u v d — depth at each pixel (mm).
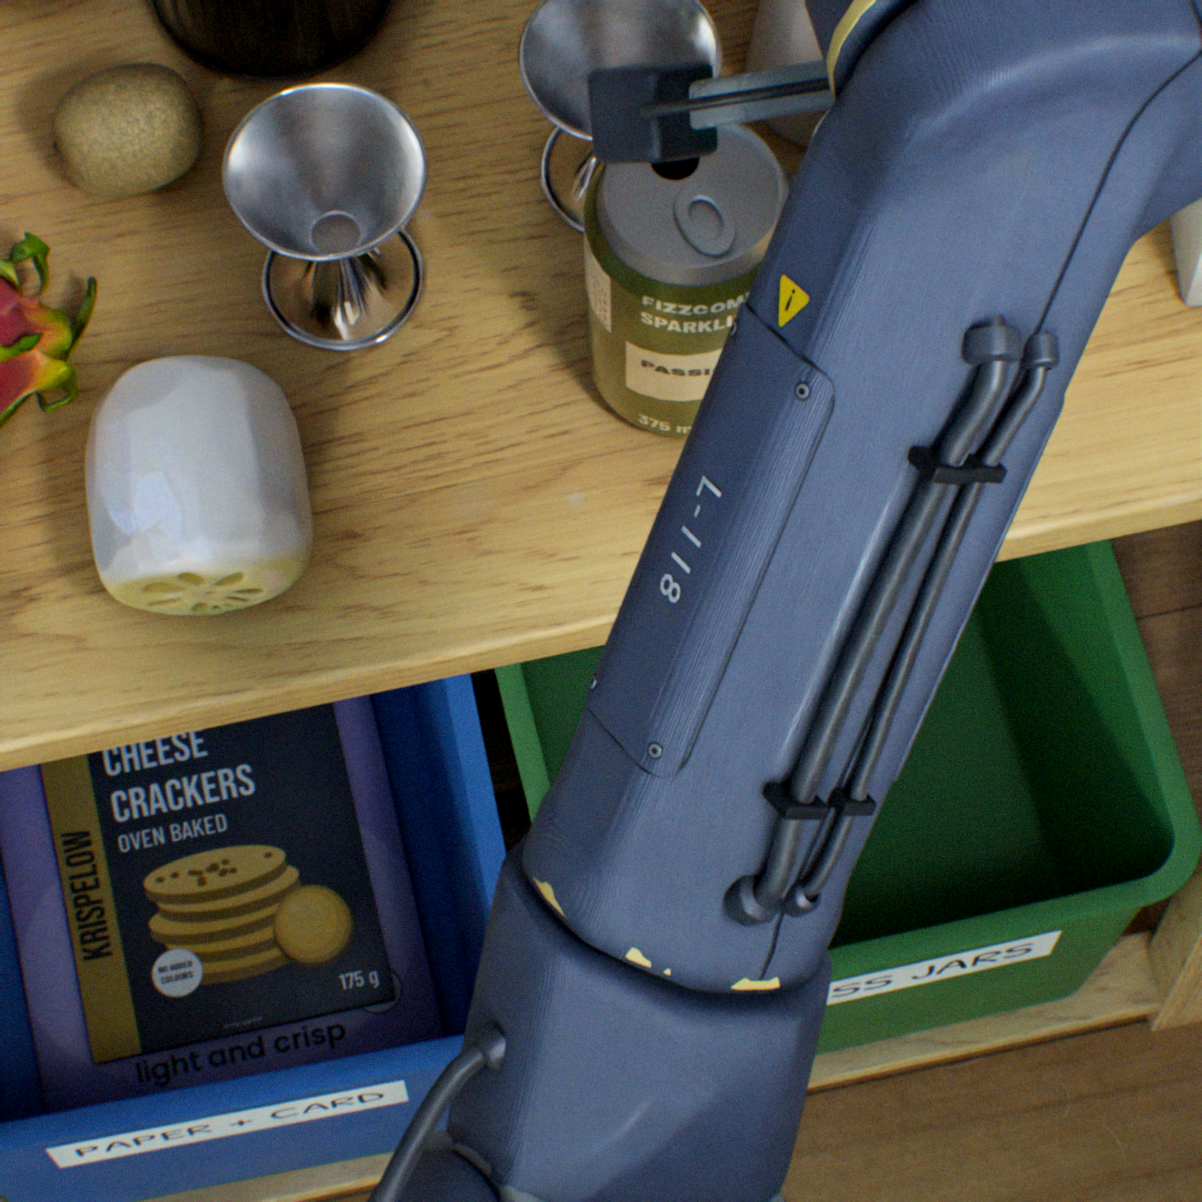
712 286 1063
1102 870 1801
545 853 846
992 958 1721
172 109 1169
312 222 1164
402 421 1172
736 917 821
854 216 763
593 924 834
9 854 1894
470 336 1184
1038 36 724
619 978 834
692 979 832
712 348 1094
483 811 1664
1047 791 1882
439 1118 857
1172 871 1649
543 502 1161
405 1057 1619
